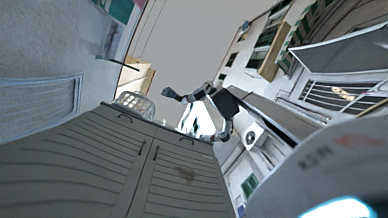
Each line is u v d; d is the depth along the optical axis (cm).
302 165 17.9
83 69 89.7
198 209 41.9
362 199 13.3
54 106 75.9
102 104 77.7
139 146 61.9
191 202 44.1
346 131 17.7
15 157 32.1
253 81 430.5
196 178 58.7
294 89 244.2
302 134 36.8
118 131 63.3
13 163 31.1
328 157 16.1
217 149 379.2
